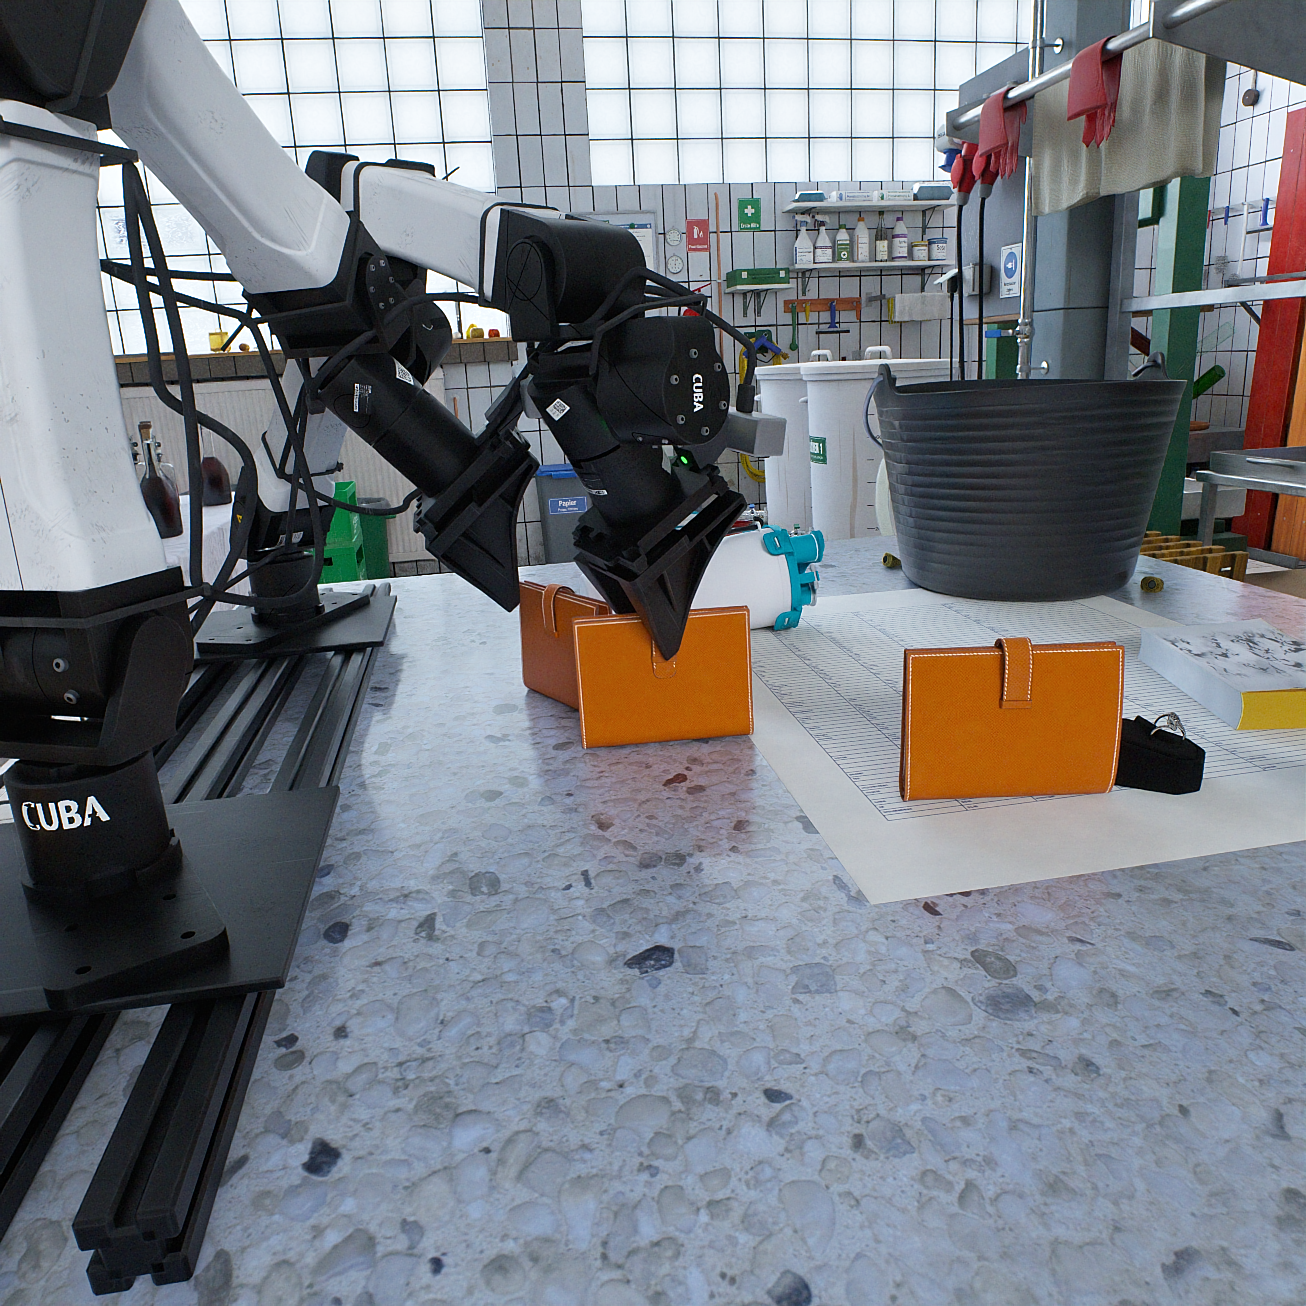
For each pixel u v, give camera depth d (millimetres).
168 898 438
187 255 4925
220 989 385
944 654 565
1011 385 1239
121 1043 408
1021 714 568
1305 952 426
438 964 455
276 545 907
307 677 914
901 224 5312
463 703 818
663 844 559
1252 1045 371
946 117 2116
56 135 381
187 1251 293
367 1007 426
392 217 652
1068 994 409
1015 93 1877
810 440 3189
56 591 439
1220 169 5471
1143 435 973
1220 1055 367
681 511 624
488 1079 378
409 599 1215
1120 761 594
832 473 3095
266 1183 332
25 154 374
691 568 661
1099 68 1614
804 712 755
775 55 5186
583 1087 372
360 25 4785
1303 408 4781
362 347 631
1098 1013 396
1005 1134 337
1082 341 2372
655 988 429
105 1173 300
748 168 5320
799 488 3572
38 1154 340
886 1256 293
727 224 5257
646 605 631
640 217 5152
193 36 466
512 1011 419
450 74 4923
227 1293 291
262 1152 346
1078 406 942
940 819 570
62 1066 376
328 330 621
